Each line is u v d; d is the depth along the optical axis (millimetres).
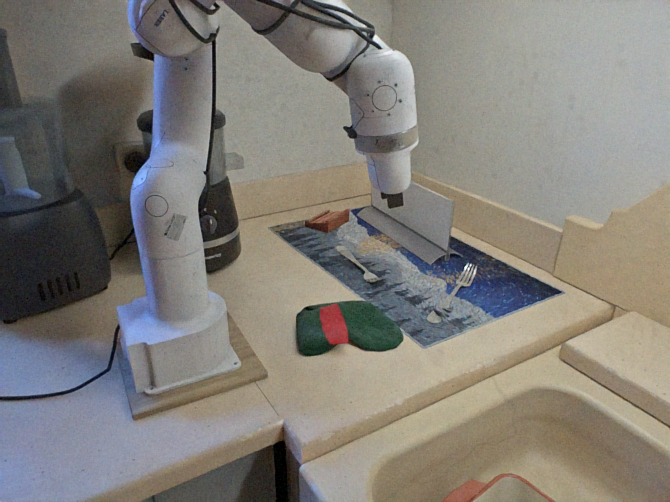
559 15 879
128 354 652
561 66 896
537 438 766
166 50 530
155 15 507
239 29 1075
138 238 626
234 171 1192
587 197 909
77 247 848
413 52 1208
